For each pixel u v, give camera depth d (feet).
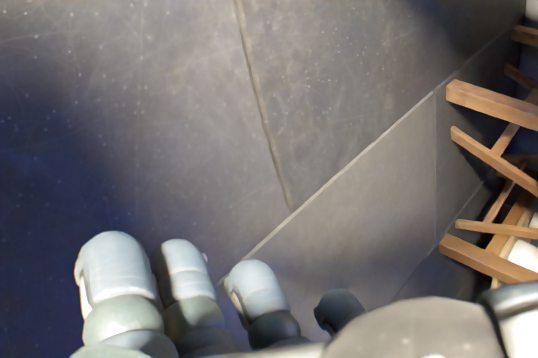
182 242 0.286
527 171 6.221
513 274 4.748
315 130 2.524
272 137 2.209
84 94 1.237
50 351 1.242
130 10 1.318
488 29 4.484
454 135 4.389
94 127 1.299
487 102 3.823
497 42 4.832
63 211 1.240
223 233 2.037
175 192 1.709
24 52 1.017
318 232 2.833
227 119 1.895
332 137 2.695
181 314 0.241
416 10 3.136
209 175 1.873
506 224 5.443
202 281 0.272
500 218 7.504
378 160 3.294
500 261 4.899
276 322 0.295
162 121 1.571
